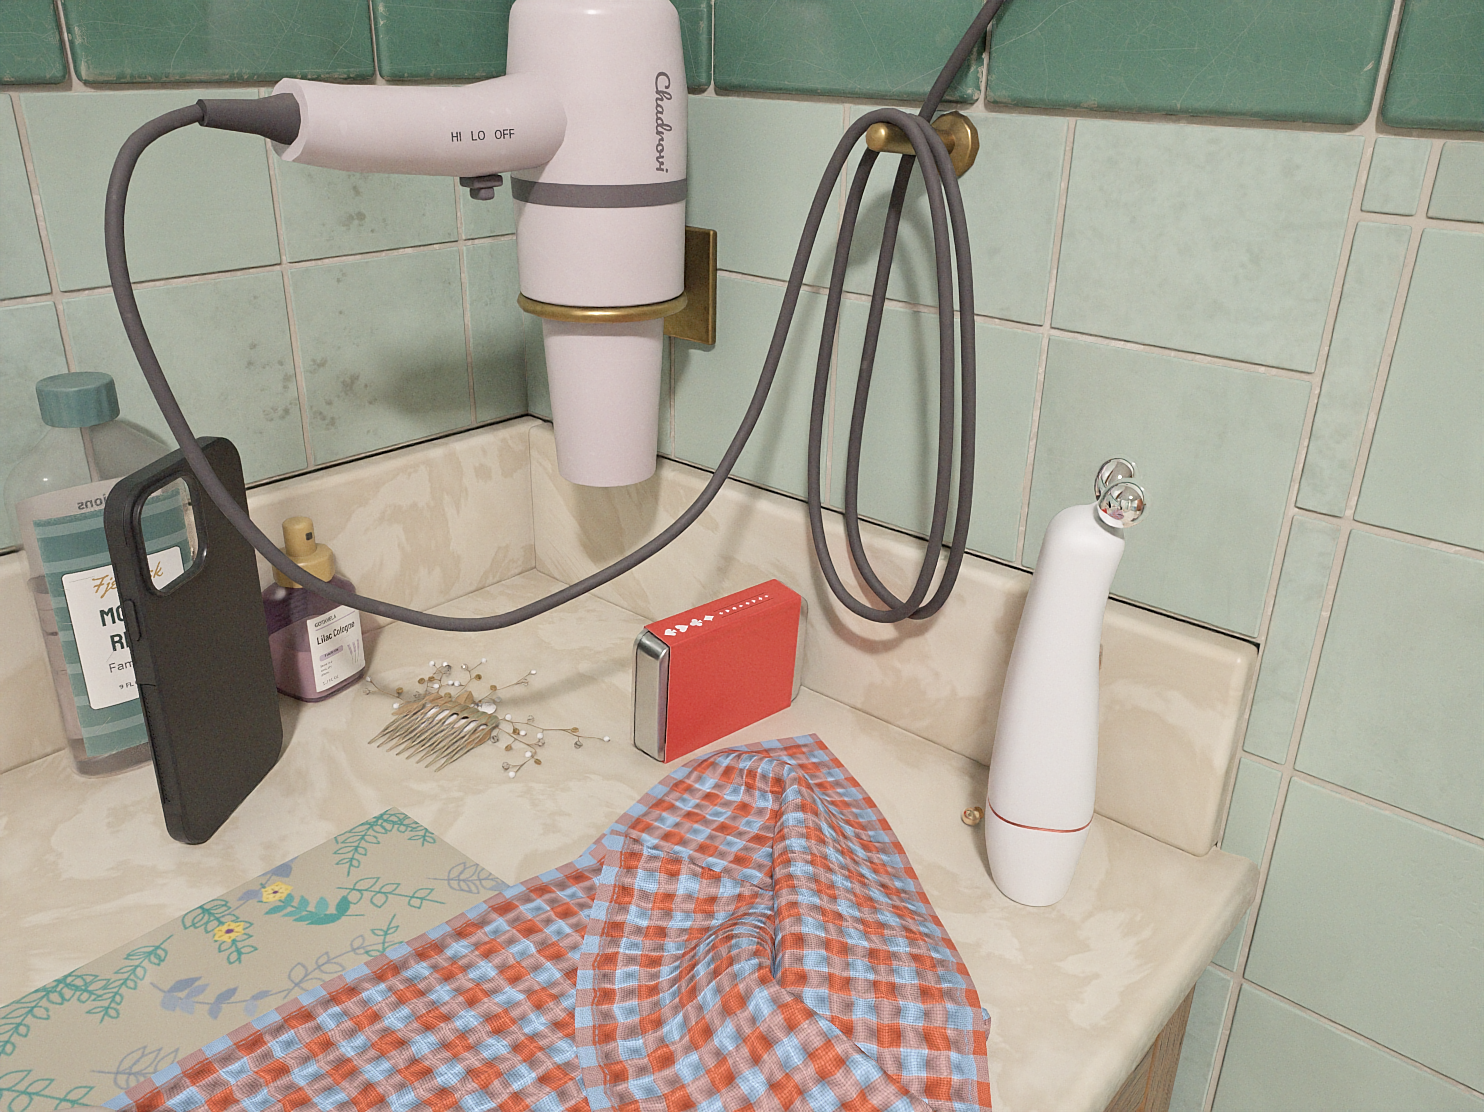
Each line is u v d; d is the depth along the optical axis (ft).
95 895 1.594
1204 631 1.644
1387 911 1.587
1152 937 1.554
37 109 1.673
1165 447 1.604
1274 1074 1.773
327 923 1.533
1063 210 1.607
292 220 2.000
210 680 1.677
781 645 1.990
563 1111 1.252
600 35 1.675
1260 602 1.579
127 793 1.806
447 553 2.386
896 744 1.970
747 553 2.127
